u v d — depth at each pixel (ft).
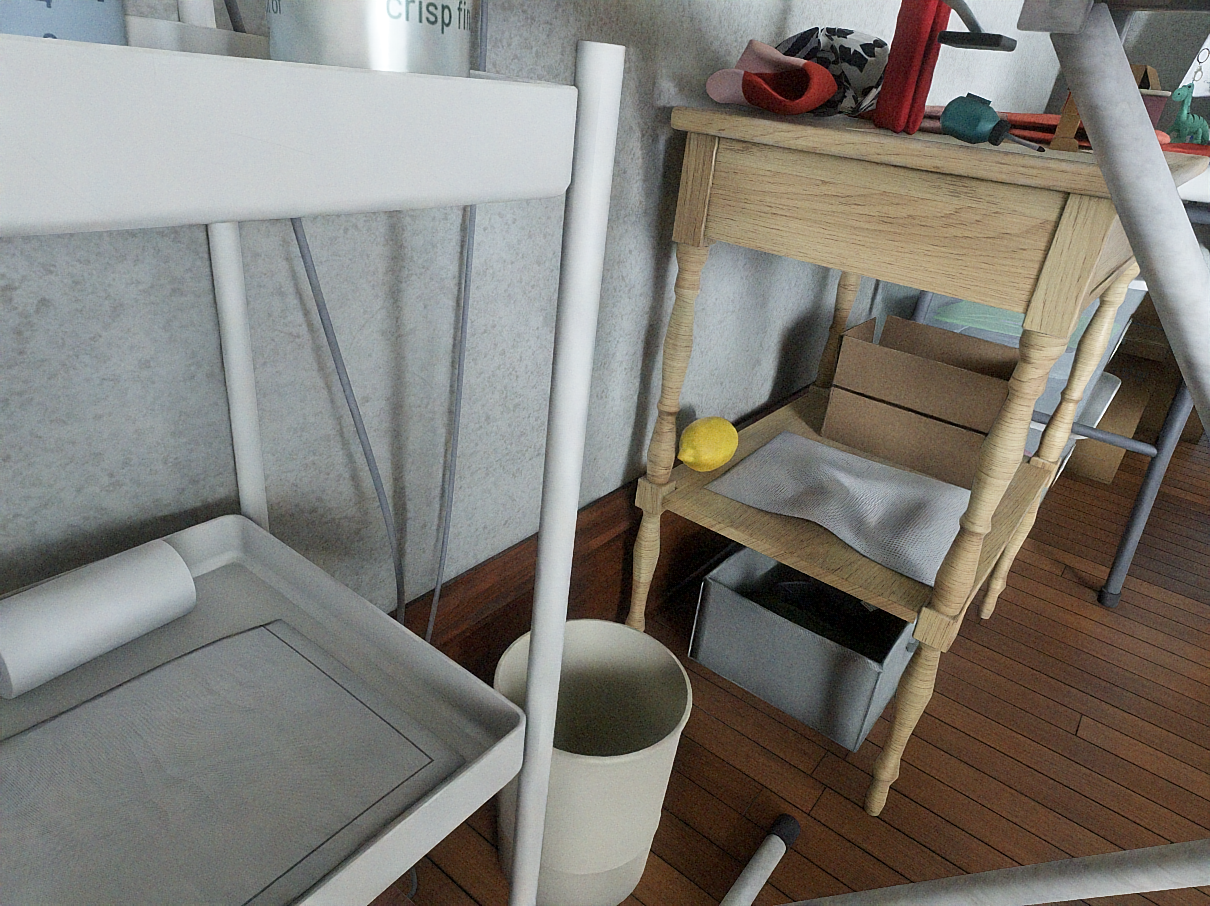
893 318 4.286
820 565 3.015
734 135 2.617
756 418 4.557
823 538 3.198
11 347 1.525
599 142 0.988
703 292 3.585
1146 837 3.293
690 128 2.705
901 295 6.071
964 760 3.545
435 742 1.464
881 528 3.246
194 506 1.939
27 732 1.396
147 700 1.479
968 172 2.235
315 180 0.711
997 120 2.326
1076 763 3.613
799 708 3.617
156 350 1.736
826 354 4.614
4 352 1.519
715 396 4.073
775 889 2.880
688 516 3.309
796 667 3.553
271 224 1.842
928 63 2.417
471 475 2.732
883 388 3.829
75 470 1.693
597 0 2.422
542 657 1.354
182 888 1.172
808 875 2.945
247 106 0.643
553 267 2.691
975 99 2.359
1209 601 4.981
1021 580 4.949
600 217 1.034
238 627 1.694
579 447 1.185
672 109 2.916
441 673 1.531
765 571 4.432
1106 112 1.268
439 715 1.533
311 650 1.641
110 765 1.343
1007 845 3.171
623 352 3.228
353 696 1.539
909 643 3.748
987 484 2.528
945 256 2.406
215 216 0.657
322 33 0.810
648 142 2.870
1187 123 6.138
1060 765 3.589
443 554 2.617
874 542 3.160
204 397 1.860
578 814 2.438
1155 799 3.481
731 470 3.650
